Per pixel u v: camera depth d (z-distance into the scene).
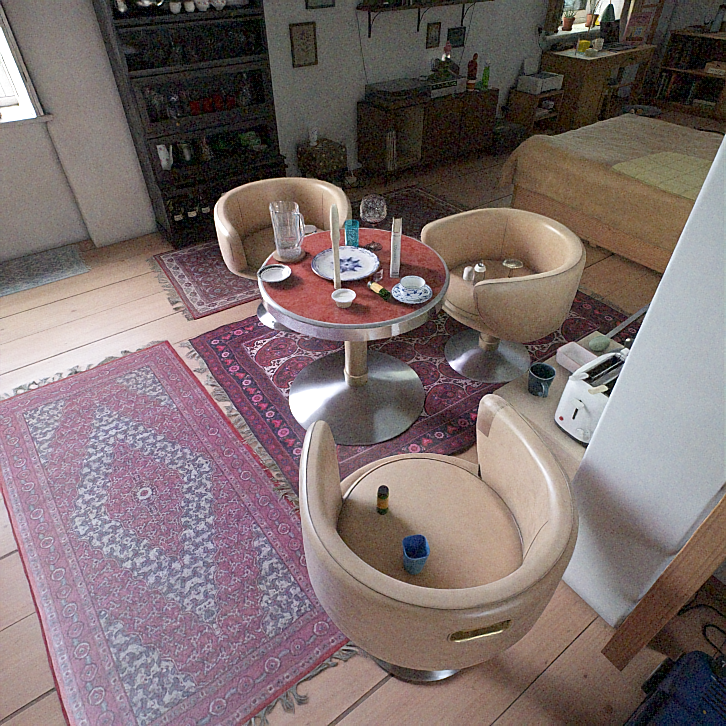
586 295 3.038
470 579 1.283
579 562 1.609
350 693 1.467
